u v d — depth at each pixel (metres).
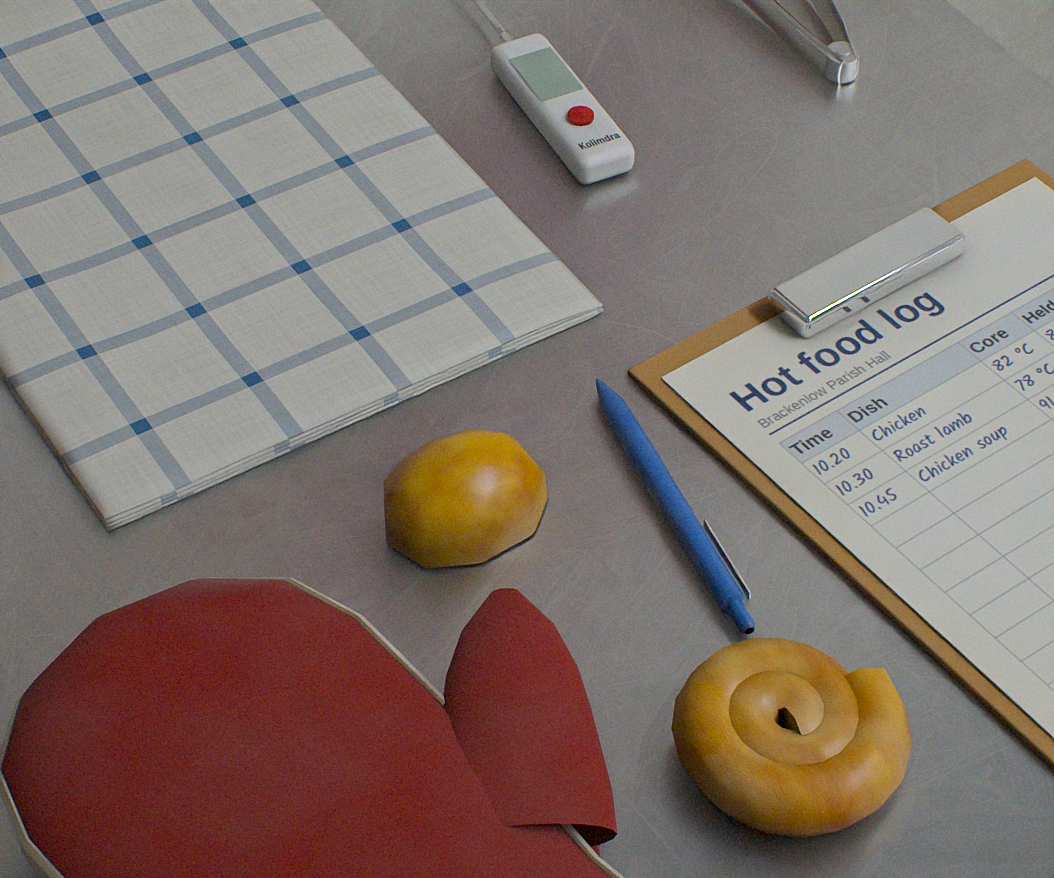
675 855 0.879
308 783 0.844
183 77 1.165
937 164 1.132
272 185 1.113
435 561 0.965
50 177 1.117
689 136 1.145
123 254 1.083
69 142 1.133
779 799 0.868
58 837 0.841
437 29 1.199
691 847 0.882
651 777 0.902
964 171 1.129
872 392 1.027
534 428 1.020
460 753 0.856
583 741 0.859
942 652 0.936
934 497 0.987
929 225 1.078
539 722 0.861
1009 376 1.033
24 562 0.971
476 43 1.192
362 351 1.039
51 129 1.139
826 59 1.166
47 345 1.041
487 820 0.835
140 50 1.179
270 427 1.009
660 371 1.037
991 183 1.117
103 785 0.849
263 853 0.826
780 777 0.871
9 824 0.888
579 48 1.189
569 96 1.139
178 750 0.854
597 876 0.824
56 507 0.991
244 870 0.823
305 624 0.894
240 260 1.080
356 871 0.821
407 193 1.110
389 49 1.189
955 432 1.011
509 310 1.055
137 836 0.835
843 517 0.980
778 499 0.988
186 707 0.866
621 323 1.062
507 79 1.157
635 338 1.056
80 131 1.138
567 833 0.839
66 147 1.131
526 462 0.973
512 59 1.157
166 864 0.827
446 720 0.868
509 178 1.125
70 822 0.843
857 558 0.967
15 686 0.930
